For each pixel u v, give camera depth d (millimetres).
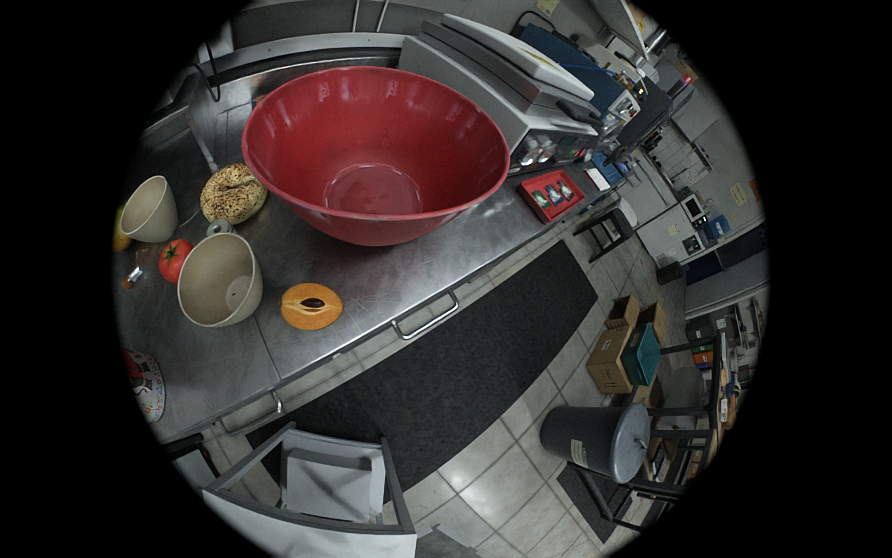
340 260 269
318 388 848
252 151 137
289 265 243
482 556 641
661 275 2337
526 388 1162
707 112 1069
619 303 1705
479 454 937
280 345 207
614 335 1381
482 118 253
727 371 604
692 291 2698
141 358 102
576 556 673
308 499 463
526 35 465
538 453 1017
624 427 634
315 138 252
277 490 564
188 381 143
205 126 211
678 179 1943
